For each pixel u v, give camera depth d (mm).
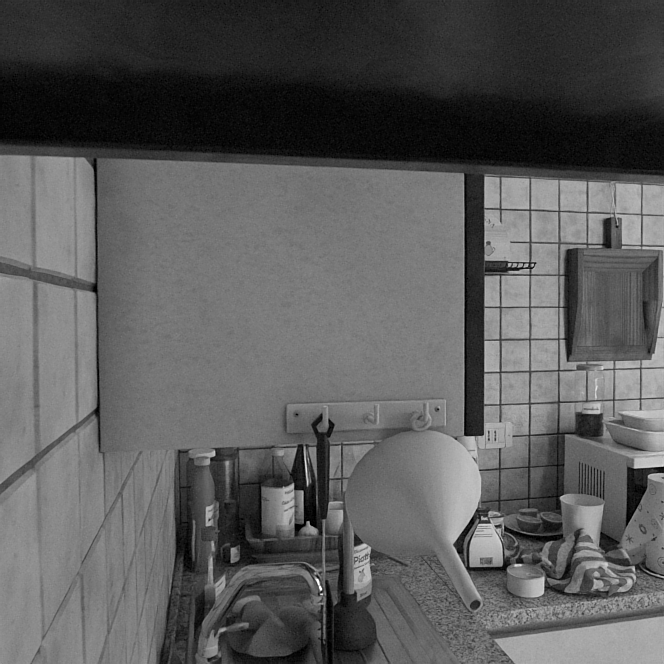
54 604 361
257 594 1395
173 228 519
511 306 1943
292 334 541
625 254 1952
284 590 1412
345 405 547
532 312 1956
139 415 517
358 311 552
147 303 516
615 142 230
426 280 564
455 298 570
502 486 1950
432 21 140
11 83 175
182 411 524
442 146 216
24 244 313
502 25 142
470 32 145
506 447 1937
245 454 1786
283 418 541
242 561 1587
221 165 525
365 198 551
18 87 178
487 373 1933
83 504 450
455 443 551
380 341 557
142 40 149
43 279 359
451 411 572
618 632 1386
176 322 521
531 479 1969
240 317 532
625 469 1637
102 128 194
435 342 567
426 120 213
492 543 1516
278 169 535
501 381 1941
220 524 1665
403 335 561
